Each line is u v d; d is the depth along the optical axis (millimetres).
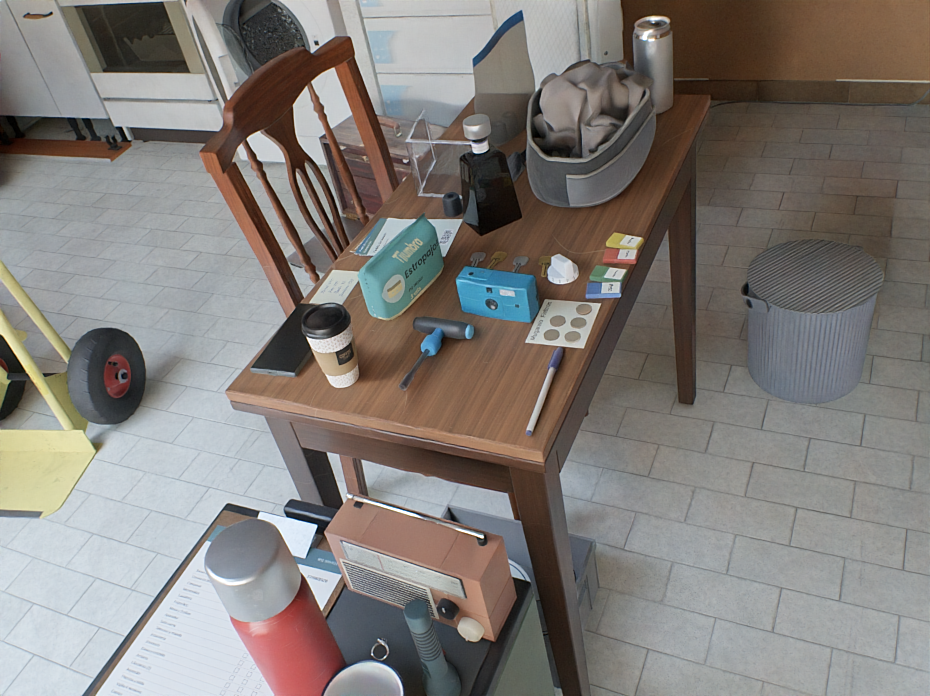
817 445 1913
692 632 1635
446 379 1151
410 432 1103
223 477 2165
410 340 1228
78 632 1887
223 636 1061
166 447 2288
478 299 1218
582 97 1386
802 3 2866
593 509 1886
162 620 1096
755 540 1760
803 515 1785
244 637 837
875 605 1611
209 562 801
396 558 966
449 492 1994
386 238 1443
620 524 1845
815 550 1720
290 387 1196
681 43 3111
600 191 1363
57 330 2809
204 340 2624
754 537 1766
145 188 3483
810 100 3048
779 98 3087
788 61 3004
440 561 946
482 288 1200
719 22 3012
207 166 1436
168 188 3447
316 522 1180
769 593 1667
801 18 2897
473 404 1105
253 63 3217
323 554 1128
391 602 1044
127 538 2069
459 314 1253
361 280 1239
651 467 1946
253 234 1512
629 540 1811
